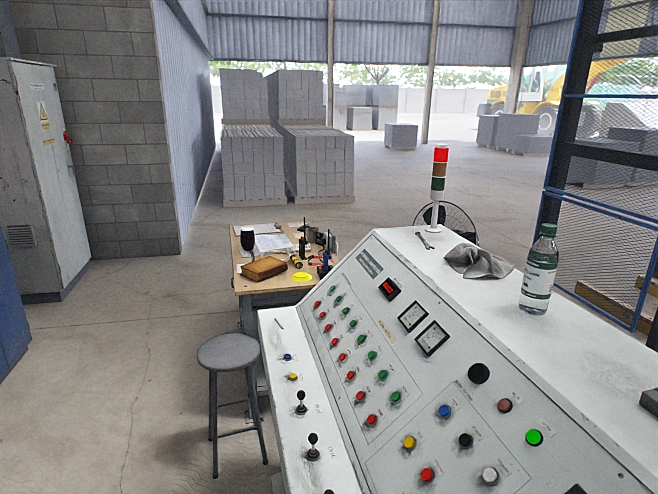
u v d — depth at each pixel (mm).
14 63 2948
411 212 6355
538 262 945
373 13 13357
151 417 2306
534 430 714
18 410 2347
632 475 590
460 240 1495
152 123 4107
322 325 1417
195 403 2413
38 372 2665
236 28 12731
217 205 6642
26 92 3092
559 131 3365
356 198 7172
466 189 7935
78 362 2767
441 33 13990
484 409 811
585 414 684
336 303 1446
